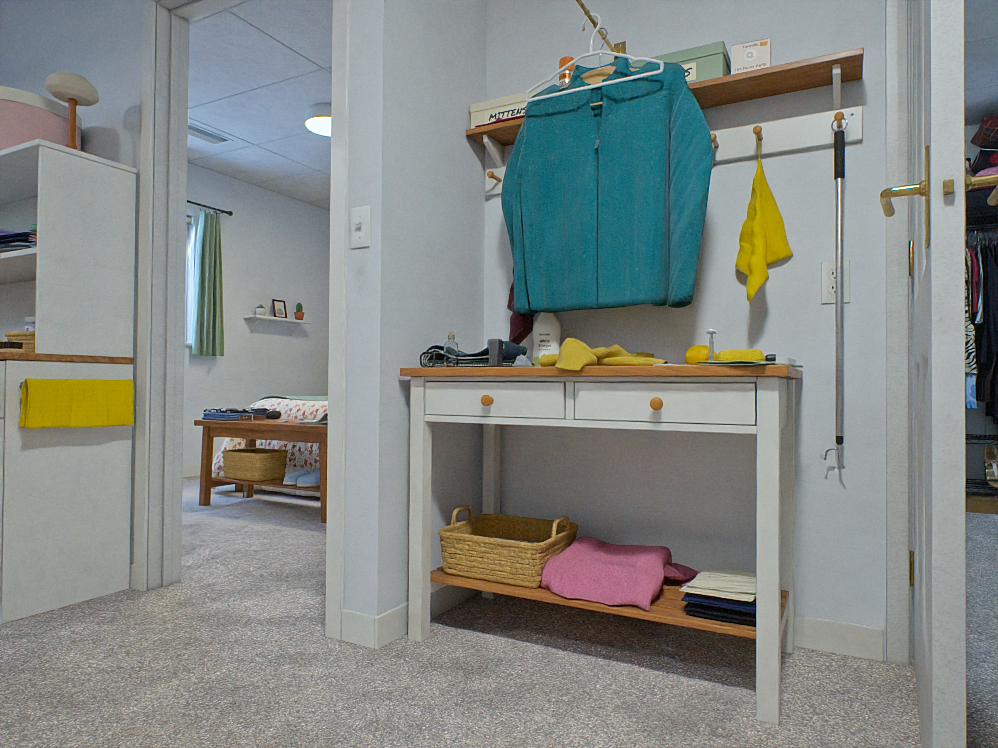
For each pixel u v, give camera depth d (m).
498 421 1.692
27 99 2.142
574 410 1.600
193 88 3.700
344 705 1.432
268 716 1.382
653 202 1.768
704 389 1.447
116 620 1.935
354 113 1.821
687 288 1.707
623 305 1.822
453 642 1.788
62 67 2.514
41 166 1.995
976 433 4.097
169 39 2.285
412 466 1.811
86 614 1.983
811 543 1.775
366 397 1.784
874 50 1.725
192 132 4.339
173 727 1.335
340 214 1.821
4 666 1.616
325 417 3.410
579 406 1.585
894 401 1.678
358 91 1.816
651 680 1.565
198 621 1.932
